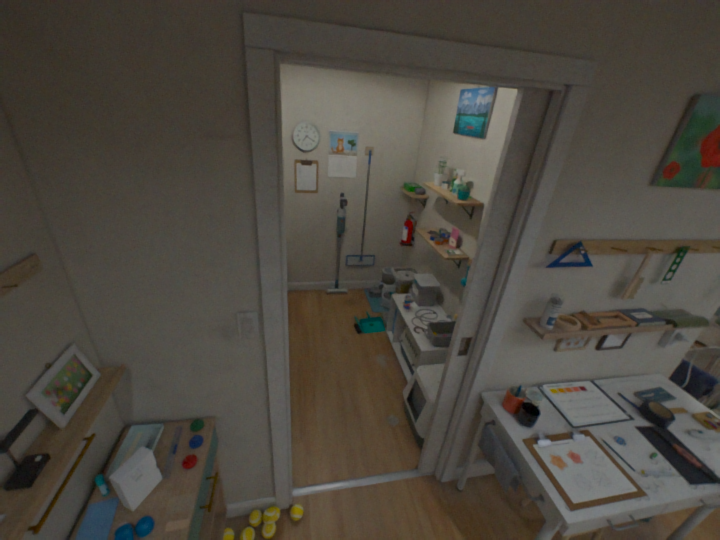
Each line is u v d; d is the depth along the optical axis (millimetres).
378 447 2010
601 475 1198
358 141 3028
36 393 789
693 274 1455
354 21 784
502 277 1248
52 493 862
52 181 818
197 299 1045
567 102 962
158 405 1215
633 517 1143
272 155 874
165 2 704
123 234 909
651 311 1501
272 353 1185
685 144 1103
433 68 857
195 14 723
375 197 3313
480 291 1316
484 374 1473
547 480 1171
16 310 759
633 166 1129
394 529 1621
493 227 1185
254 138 846
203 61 764
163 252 954
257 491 1579
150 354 1106
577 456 1260
